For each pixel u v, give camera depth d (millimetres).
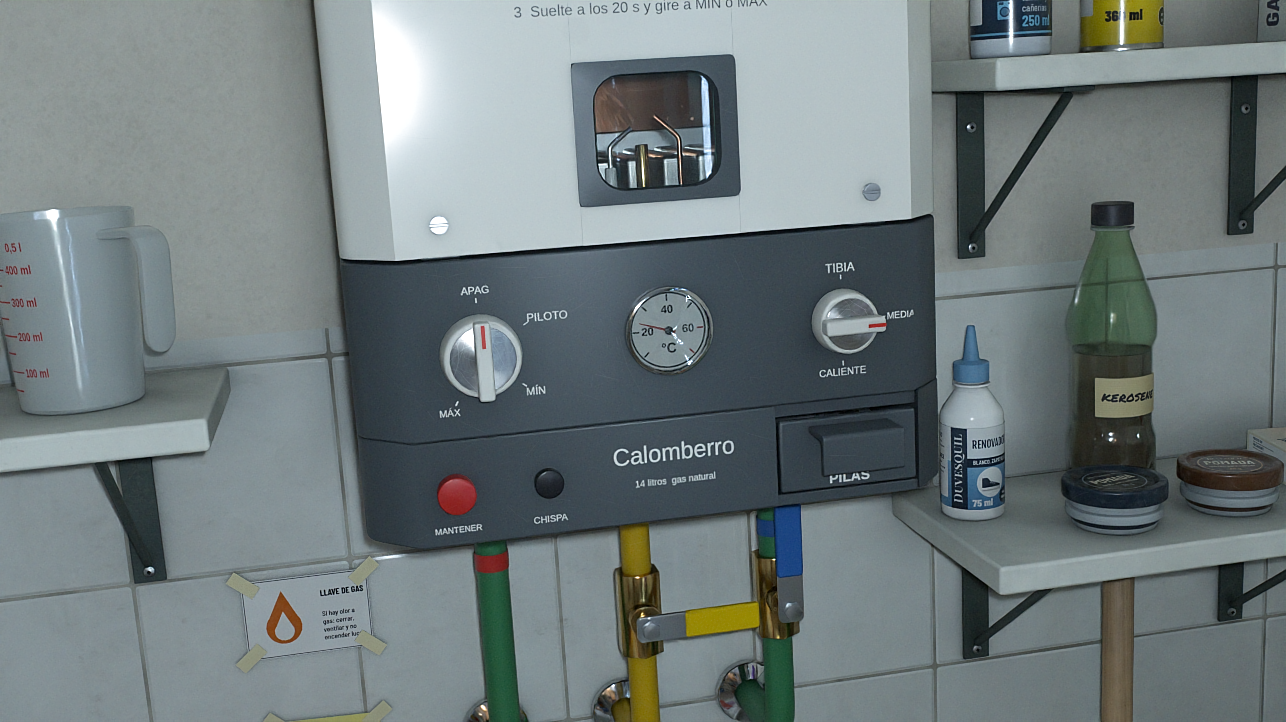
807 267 807
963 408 1001
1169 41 1079
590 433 797
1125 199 1096
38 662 984
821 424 825
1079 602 1153
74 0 912
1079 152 1080
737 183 787
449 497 777
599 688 1077
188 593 997
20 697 986
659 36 765
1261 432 1098
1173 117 1091
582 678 1072
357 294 777
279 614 1012
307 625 1018
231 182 953
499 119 755
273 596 1008
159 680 1004
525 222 768
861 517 1097
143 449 807
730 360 807
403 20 735
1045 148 1074
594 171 768
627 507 810
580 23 755
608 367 793
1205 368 1138
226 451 985
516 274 772
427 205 755
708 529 1072
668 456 810
